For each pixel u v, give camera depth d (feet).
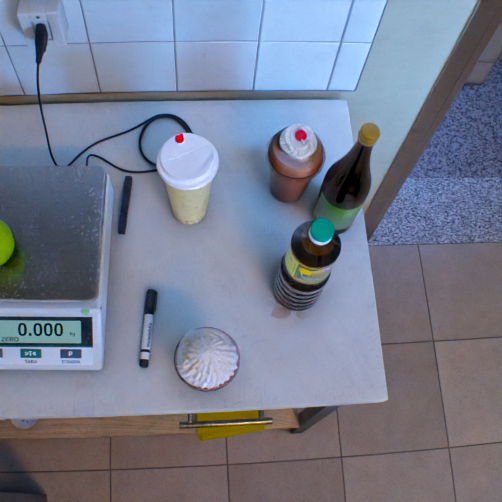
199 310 3.548
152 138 3.940
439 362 6.416
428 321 6.576
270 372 3.448
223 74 3.949
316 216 3.708
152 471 5.805
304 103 4.128
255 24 3.537
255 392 3.400
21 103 4.064
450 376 6.369
